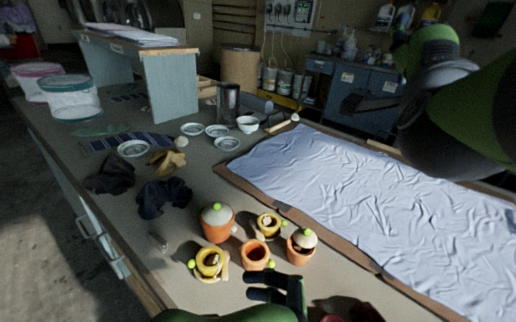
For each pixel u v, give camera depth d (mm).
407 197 651
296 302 178
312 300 401
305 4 3291
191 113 1064
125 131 871
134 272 852
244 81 3037
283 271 443
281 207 577
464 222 583
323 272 447
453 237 537
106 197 572
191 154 770
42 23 5989
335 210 583
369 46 2931
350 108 245
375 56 2929
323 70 2989
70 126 871
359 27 3048
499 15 2054
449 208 625
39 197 1703
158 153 709
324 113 3209
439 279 444
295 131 968
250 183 650
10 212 1567
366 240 507
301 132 966
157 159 710
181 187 591
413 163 185
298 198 610
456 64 210
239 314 145
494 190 730
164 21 3386
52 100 921
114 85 1334
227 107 921
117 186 591
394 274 444
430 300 408
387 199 636
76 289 1187
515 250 518
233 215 464
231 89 882
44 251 1349
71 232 1472
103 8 3904
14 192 1726
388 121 2717
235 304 386
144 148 758
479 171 156
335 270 453
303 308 173
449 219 588
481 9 2309
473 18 2239
